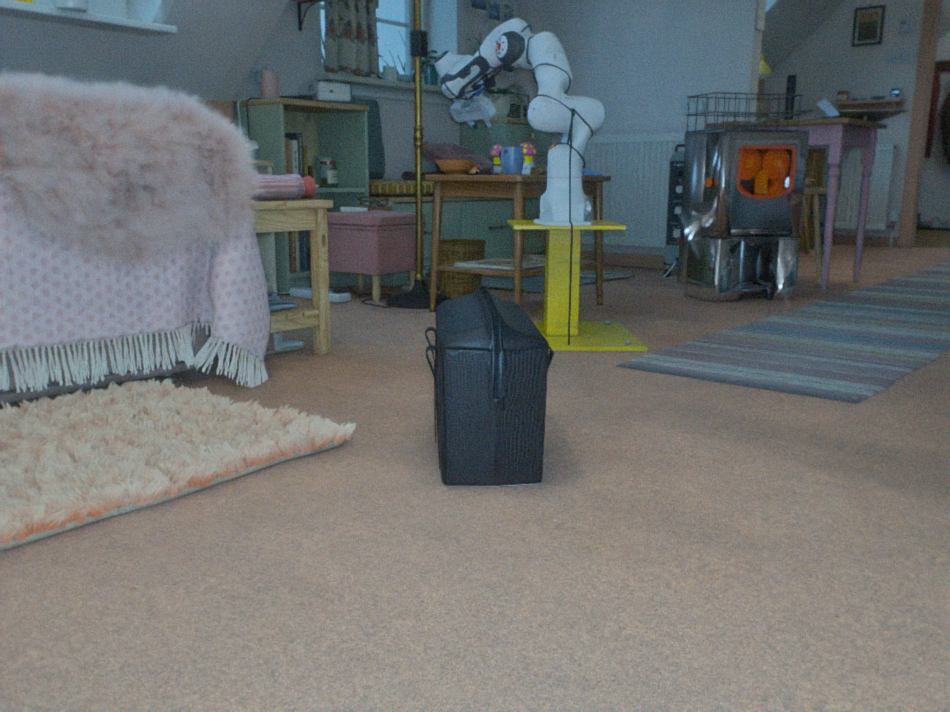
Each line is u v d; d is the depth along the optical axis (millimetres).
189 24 3433
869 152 4374
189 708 893
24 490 1387
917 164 6579
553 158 2791
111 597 1125
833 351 2703
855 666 978
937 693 930
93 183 1893
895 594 1146
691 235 3811
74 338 1944
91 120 1915
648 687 932
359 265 3713
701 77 4831
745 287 3890
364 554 1251
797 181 3767
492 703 902
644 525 1361
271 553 1253
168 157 2015
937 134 8975
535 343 1470
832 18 6804
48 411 1862
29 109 1808
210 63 3664
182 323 2151
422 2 5161
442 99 5041
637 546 1284
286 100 3800
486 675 952
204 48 3577
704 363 2521
